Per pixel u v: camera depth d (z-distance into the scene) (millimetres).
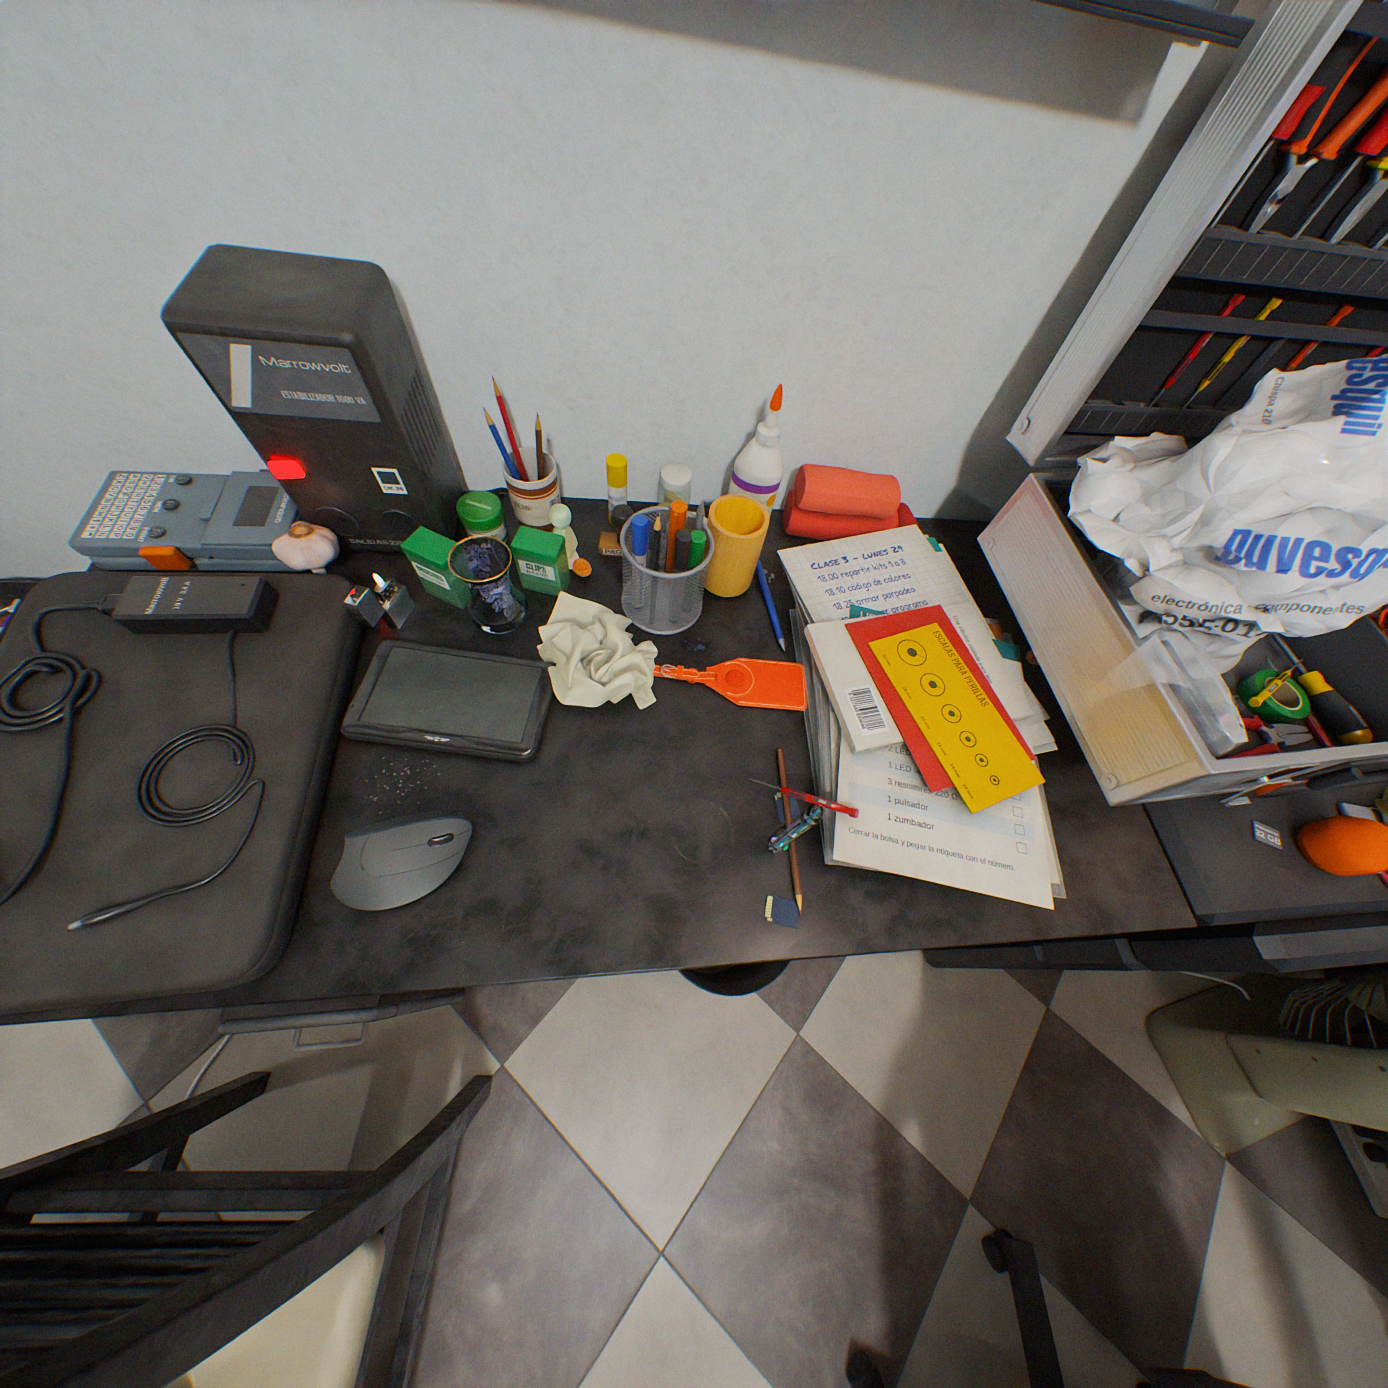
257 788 423
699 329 524
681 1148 972
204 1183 581
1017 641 670
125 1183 574
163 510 535
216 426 578
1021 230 469
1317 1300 997
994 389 604
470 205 427
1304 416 400
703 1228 924
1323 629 417
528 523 617
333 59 355
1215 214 415
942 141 413
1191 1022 1118
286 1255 392
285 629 491
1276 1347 956
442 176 410
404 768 489
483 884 452
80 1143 637
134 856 387
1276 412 418
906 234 466
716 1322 872
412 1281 721
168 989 359
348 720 483
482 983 418
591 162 409
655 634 598
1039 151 422
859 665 538
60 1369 244
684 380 569
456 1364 812
